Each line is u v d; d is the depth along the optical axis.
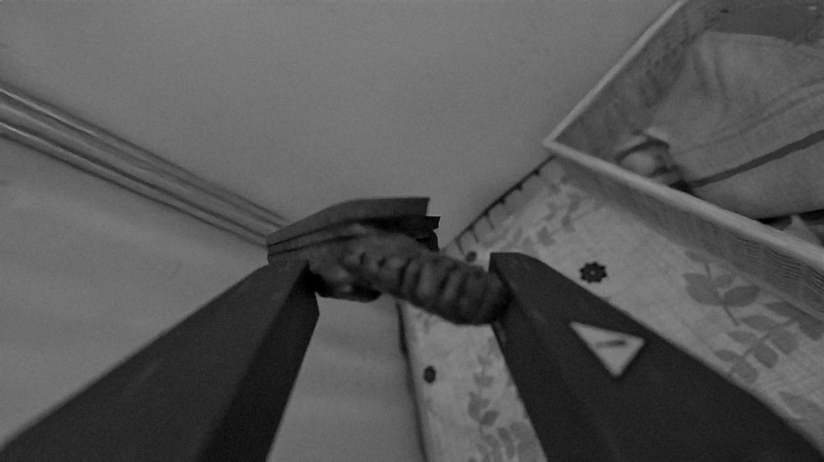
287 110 0.413
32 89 0.353
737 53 0.277
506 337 0.088
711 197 0.289
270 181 0.490
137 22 0.326
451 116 0.467
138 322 0.326
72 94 0.364
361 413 0.445
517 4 0.378
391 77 0.415
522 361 0.076
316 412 0.399
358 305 0.597
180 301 0.365
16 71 0.340
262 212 0.504
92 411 0.051
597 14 0.409
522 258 0.098
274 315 0.073
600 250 0.407
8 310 0.264
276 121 0.420
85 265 0.322
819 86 0.233
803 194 0.235
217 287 0.418
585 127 0.418
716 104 0.296
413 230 0.135
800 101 0.240
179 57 0.353
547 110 0.482
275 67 0.378
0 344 0.244
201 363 0.060
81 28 0.324
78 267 0.316
